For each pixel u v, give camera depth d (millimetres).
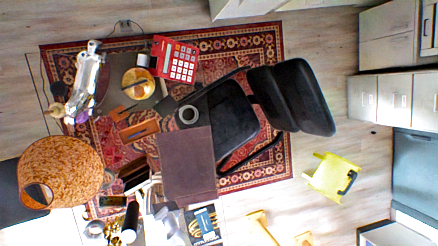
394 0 1927
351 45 2379
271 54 2196
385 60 2095
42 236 2028
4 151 1846
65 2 1761
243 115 1665
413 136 2460
